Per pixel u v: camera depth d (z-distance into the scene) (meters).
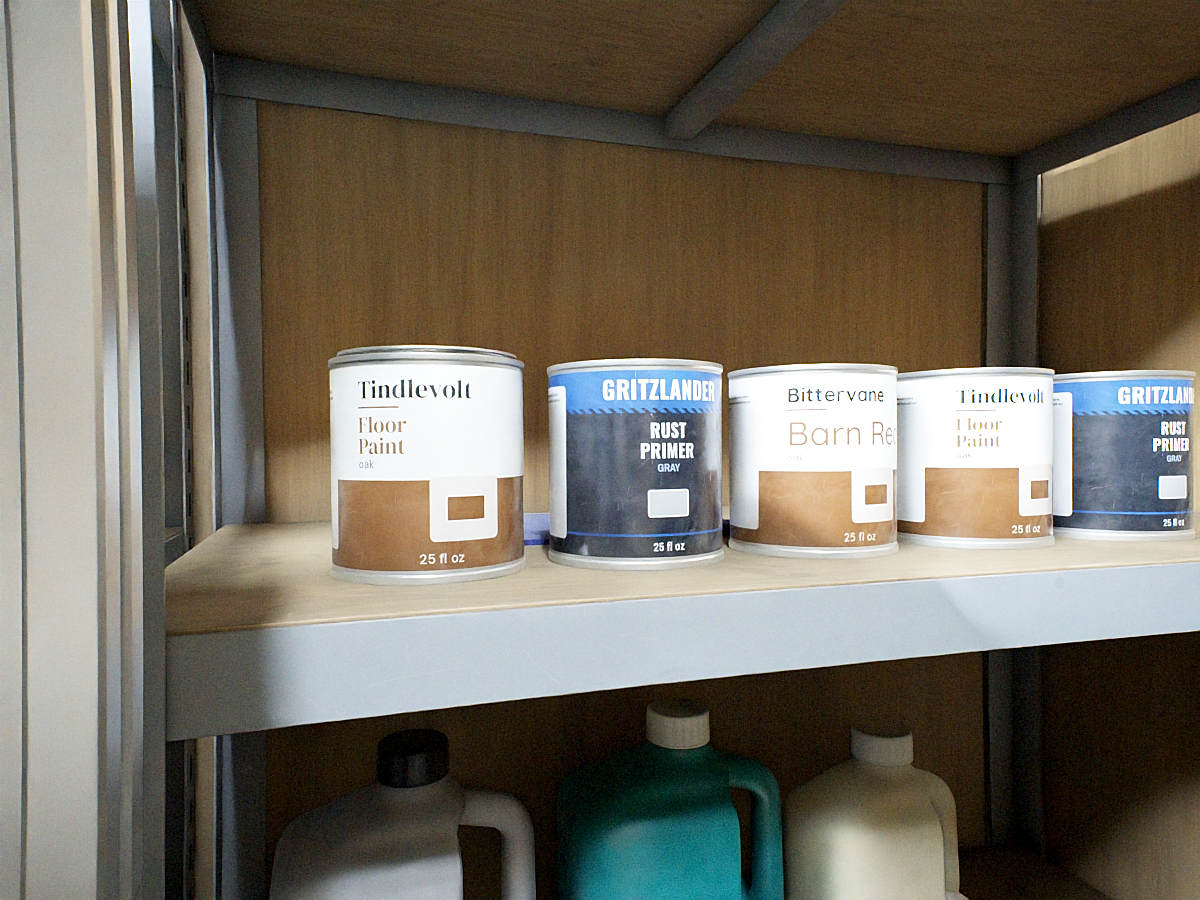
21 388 0.185
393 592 0.382
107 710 0.192
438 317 0.783
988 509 0.517
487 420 0.416
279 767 0.743
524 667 0.351
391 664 0.333
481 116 0.786
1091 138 0.890
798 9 0.604
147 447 0.303
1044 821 1.039
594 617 0.361
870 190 0.937
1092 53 0.729
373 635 0.331
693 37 0.684
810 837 0.624
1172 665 0.867
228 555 0.517
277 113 0.737
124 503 0.215
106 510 0.192
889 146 0.934
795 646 0.393
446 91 0.776
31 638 0.185
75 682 0.188
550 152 0.817
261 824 0.733
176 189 0.707
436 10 0.640
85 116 0.188
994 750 0.992
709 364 0.457
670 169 0.858
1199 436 0.837
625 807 0.549
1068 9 0.655
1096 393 0.564
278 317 0.739
